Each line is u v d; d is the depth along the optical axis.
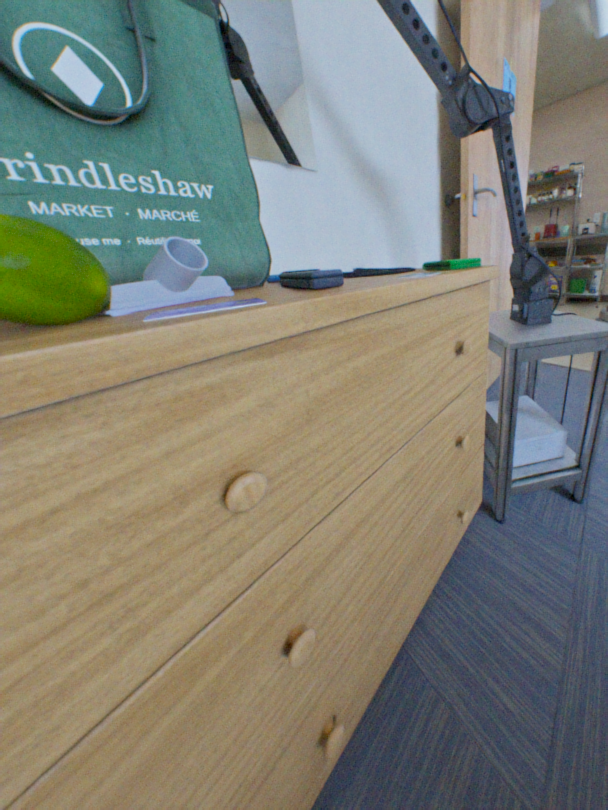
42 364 0.128
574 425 1.230
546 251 4.065
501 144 0.591
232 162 0.373
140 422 0.170
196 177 0.344
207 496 0.207
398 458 0.412
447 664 0.541
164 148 0.317
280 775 0.317
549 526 0.793
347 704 0.406
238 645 0.248
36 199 0.258
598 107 3.249
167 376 0.177
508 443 0.719
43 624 0.151
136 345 0.152
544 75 2.958
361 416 0.332
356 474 0.341
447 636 0.581
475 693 0.503
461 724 0.471
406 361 0.389
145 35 0.292
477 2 0.885
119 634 0.178
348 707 0.410
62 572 0.153
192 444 0.194
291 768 0.330
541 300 0.732
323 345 0.271
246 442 0.225
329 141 0.718
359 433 0.334
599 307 3.458
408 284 0.342
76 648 0.163
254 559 0.247
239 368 0.211
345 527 0.340
